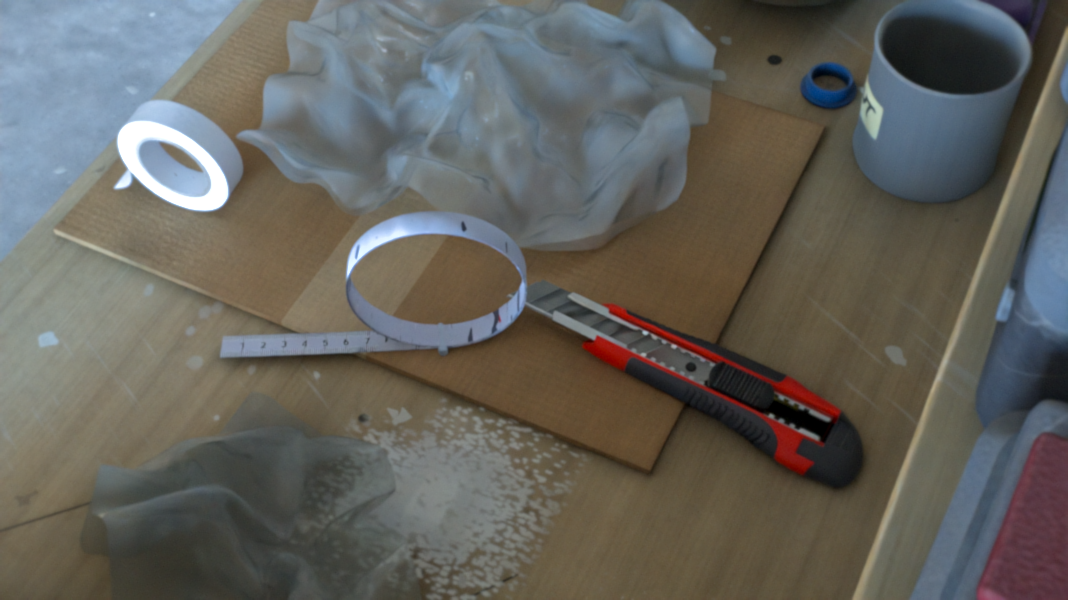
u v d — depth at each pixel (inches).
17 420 25.28
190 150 26.49
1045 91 14.21
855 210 27.80
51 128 78.12
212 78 30.52
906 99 26.12
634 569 23.05
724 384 24.54
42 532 23.83
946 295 26.40
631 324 25.45
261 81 30.42
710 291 26.40
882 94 26.66
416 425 24.95
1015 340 10.63
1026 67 25.92
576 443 24.50
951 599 8.81
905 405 24.89
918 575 10.88
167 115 26.35
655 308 26.19
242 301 26.60
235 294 26.72
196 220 27.93
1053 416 9.09
